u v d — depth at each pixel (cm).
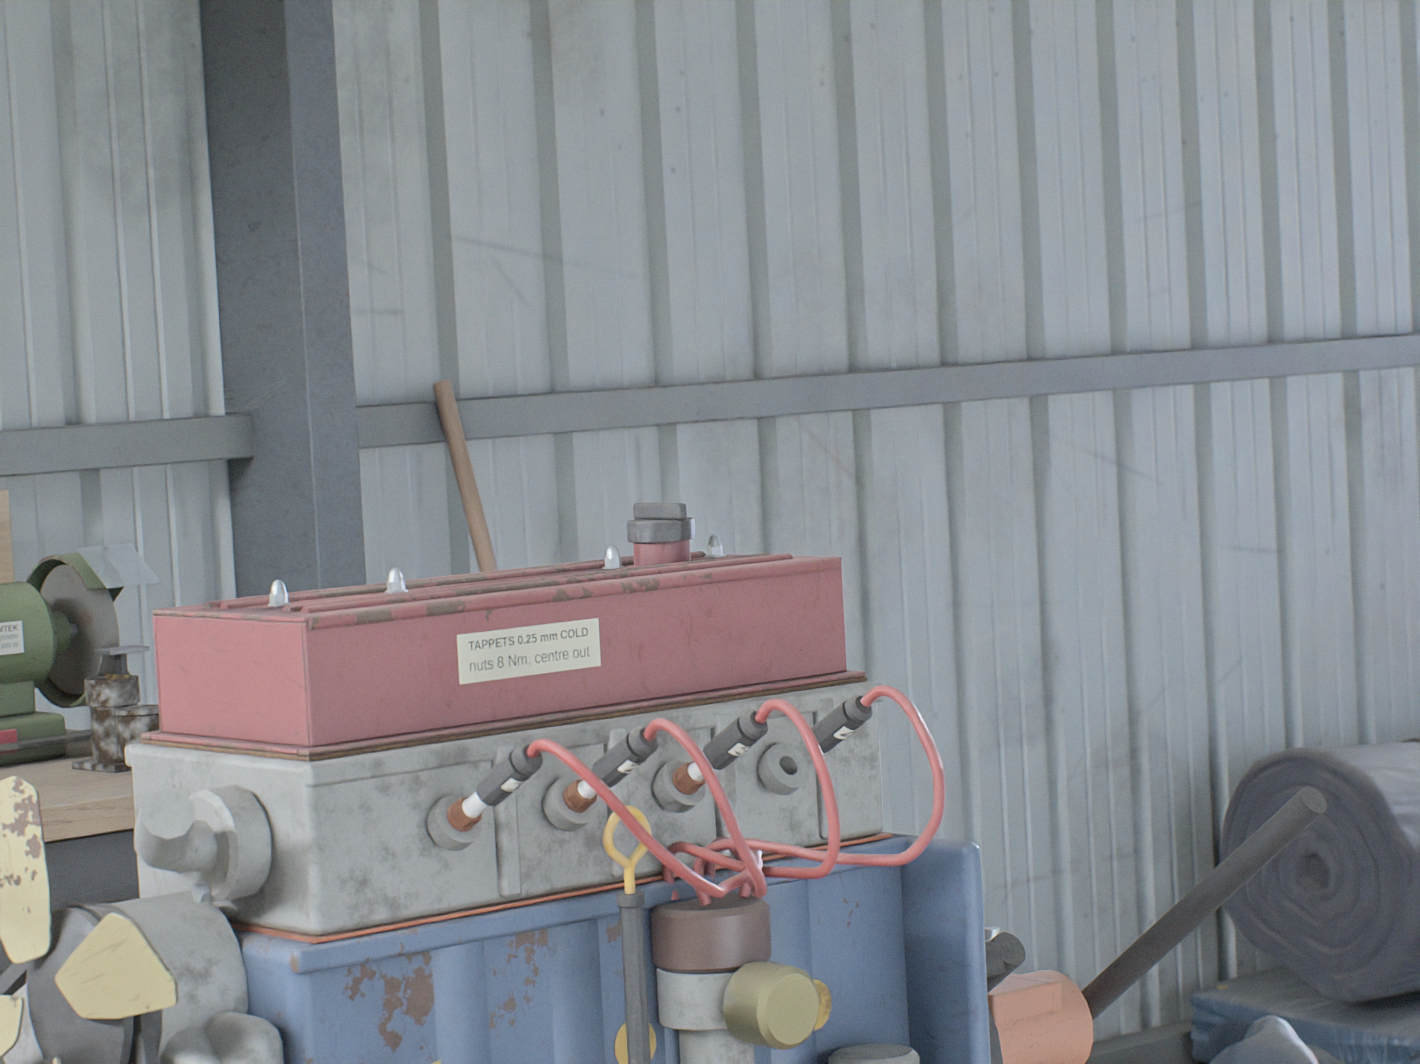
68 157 450.5
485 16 490.6
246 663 216.2
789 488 527.6
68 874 362.4
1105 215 574.0
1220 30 587.5
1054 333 563.2
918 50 543.4
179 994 209.4
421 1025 214.4
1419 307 623.5
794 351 527.9
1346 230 610.4
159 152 457.4
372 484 479.4
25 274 445.3
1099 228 569.5
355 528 453.5
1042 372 551.6
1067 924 567.9
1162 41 578.5
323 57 449.5
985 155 552.9
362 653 213.7
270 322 453.7
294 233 448.0
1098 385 559.7
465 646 218.6
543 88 498.9
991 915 555.8
